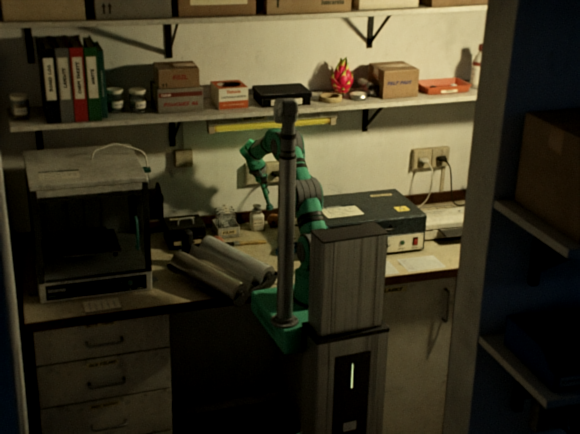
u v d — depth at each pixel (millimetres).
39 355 3113
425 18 3724
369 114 3811
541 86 1929
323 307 2758
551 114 1899
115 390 3253
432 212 3712
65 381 3180
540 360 1951
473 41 3828
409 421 3721
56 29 3309
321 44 3630
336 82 3605
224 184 3733
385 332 2860
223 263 3262
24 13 3038
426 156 3937
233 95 3399
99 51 3179
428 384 3678
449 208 3769
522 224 1901
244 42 3532
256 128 3482
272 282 3259
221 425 4013
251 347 4076
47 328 3029
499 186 1994
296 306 3010
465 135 3990
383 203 3619
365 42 3684
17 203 3507
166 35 3427
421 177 4005
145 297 3178
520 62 1892
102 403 3257
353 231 2748
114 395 3260
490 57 1956
